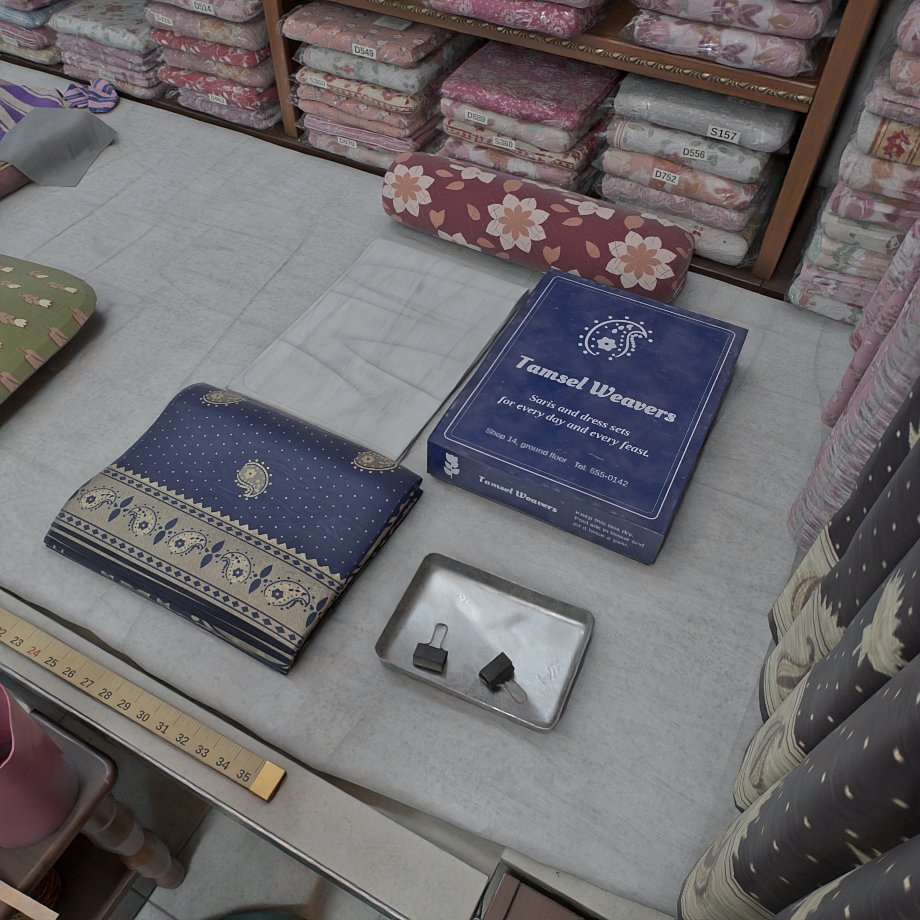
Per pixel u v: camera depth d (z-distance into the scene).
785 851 0.402
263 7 1.371
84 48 1.594
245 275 1.239
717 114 1.105
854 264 1.107
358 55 1.310
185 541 0.861
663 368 1.011
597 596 0.878
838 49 0.975
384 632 0.822
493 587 0.876
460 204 1.208
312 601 0.824
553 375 1.001
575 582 0.889
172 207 1.361
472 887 0.708
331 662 0.825
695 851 0.711
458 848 0.747
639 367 1.012
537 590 0.882
